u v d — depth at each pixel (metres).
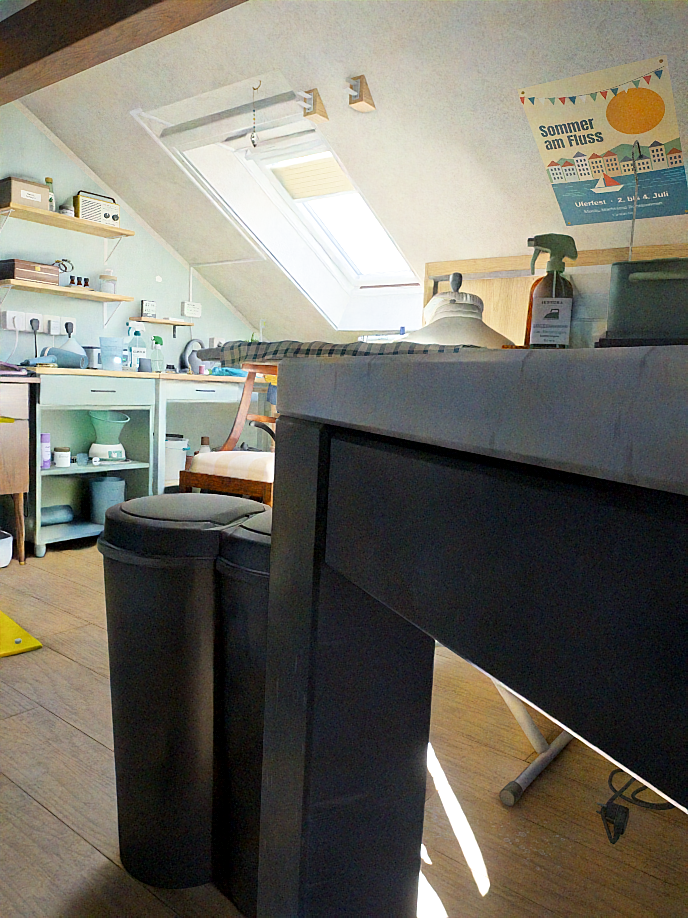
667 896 1.113
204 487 2.739
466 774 1.435
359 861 0.184
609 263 2.524
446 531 0.117
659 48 1.803
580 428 0.086
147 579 0.989
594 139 2.122
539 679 0.096
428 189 2.594
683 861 1.199
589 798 1.372
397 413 0.130
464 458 0.118
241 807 1.001
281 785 0.192
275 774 0.197
